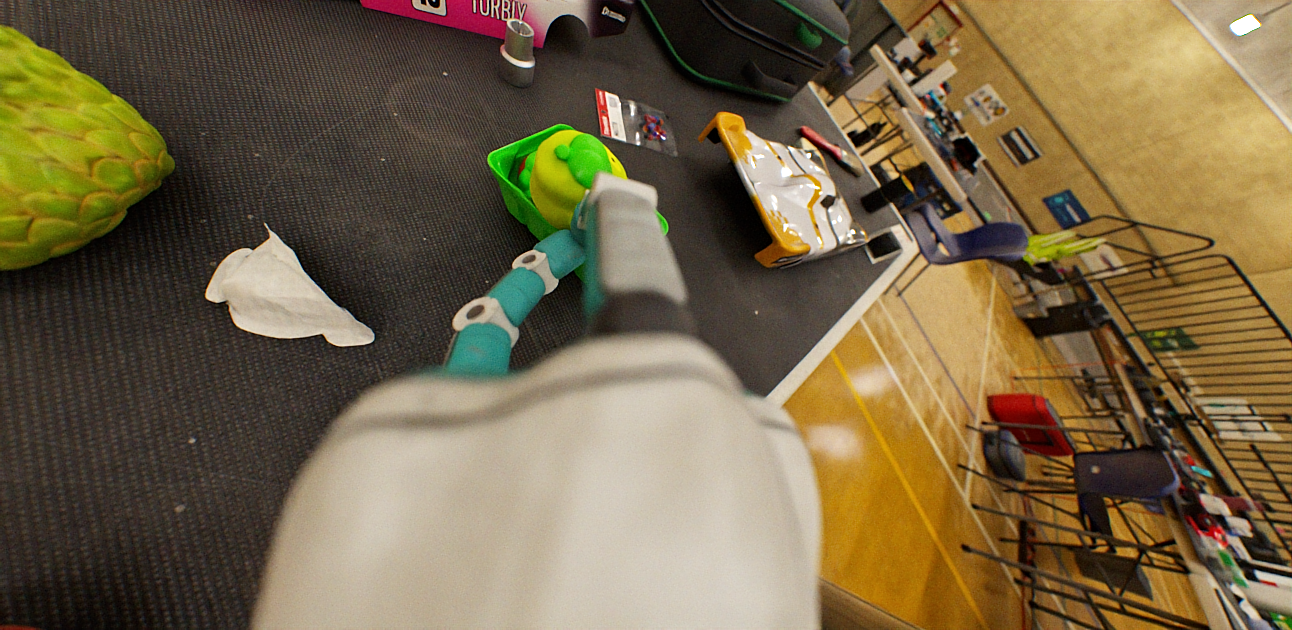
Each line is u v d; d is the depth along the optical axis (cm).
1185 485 138.0
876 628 44.4
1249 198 928.9
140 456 10.3
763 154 33.4
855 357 170.6
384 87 20.1
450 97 22.3
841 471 130.7
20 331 9.9
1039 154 1244.1
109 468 9.9
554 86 28.3
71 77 9.5
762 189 29.4
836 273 41.6
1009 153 1310.2
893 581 121.6
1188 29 920.7
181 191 13.3
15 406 9.4
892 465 150.5
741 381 25.7
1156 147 1029.9
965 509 169.6
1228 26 872.4
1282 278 890.7
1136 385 235.5
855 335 179.6
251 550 10.7
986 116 1328.5
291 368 13.1
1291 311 780.8
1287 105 843.2
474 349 8.8
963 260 152.2
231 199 14.1
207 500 10.6
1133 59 1011.0
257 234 14.1
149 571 9.5
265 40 17.4
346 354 14.2
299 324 13.5
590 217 7.0
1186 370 779.4
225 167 14.4
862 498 130.9
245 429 11.7
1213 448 598.7
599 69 32.8
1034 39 1159.8
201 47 15.7
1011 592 161.7
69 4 13.6
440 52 23.4
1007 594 159.1
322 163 16.6
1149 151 1043.1
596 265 5.3
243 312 12.6
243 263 12.4
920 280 277.2
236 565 10.4
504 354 9.5
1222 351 776.6
